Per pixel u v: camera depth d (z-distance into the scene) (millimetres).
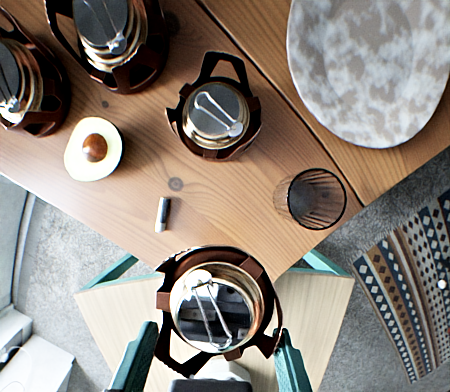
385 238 795
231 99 106
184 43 77
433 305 1056
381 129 131
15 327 904
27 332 1022
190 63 93
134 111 125
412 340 1291
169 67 94
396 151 153
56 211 611
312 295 387
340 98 115
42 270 805
